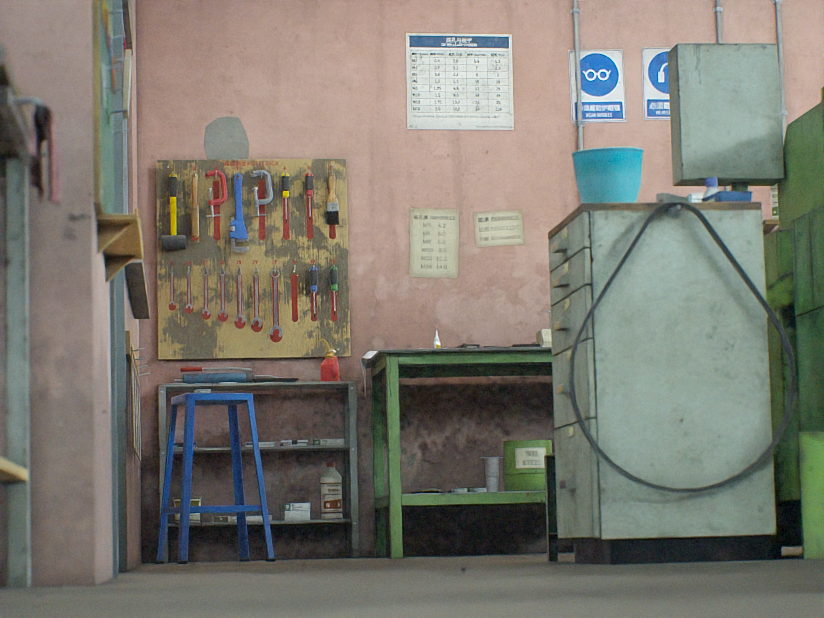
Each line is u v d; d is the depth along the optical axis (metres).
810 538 4.882
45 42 4.039
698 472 4.938
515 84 8.995
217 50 8.872
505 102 8.978
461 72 8.972
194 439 8.676
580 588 2.844
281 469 8.701
